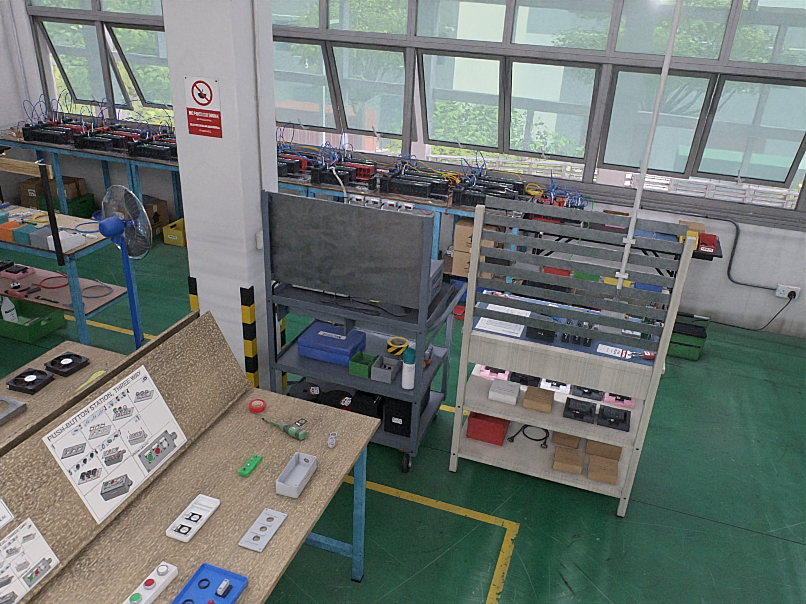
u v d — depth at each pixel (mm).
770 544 3085
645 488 3390
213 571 1810
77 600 1713
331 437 2306
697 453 3666
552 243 2781
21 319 4650
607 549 3011
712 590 2832
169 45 2944
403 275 2961
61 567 1771
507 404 3264
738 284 4963
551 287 4816
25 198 6457
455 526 3094
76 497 1874
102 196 6669
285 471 2136
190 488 2098
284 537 1935
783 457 3669
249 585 1779
